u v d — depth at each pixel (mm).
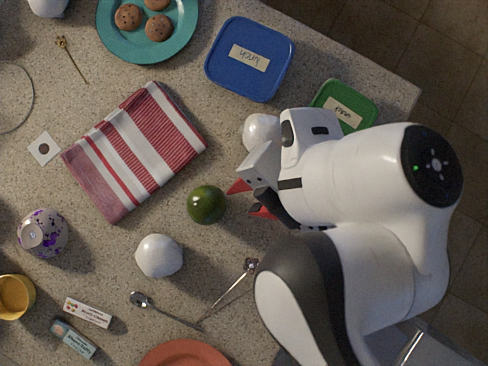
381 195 348
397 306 350
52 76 838
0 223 826
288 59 776
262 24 780
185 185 821
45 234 778
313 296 317
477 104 1726
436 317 1688
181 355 797
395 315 355
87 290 816
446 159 347
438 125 1726
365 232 369
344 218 416
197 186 821
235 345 804
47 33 843
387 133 353
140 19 828
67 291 817
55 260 820
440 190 333
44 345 812
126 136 818
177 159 810
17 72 840
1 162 832
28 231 776
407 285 351
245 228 815
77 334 798
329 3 1761
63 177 828
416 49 1743
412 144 337
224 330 806
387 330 1446
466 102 1728
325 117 489
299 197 444
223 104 827
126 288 814
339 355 304
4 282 816
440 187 334
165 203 821
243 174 527
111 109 832
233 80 778
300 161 450
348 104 778
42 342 813
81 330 812
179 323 809
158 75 833
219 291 810
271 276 342
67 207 825
